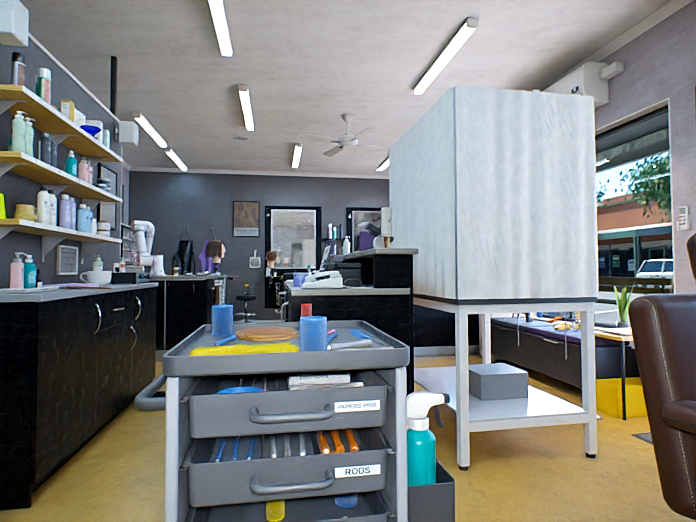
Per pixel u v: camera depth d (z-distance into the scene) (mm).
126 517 1685
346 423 668
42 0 2811
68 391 2044
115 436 2514
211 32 3197
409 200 2734
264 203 7677
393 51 3488
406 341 2166
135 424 2710
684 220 2782
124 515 1698
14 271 1857
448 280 2153
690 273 2771
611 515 1682
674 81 2883
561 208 2186
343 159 6869
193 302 4702
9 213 2073
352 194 7948
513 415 2140
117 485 1937
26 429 1764
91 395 2301
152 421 2762
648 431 2550
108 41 3315
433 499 710
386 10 2937
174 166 7271
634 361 3100
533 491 1867
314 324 672
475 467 2096
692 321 765
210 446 827
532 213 2160
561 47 3438
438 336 4831
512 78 3991
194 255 7418
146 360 3287
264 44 3370
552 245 2167
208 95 4342
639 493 1845
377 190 8029
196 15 2984
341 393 666
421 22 3082
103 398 2462
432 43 3368
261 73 3865
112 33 3204
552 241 2168
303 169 7533
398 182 2946
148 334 3338
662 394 740
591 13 2984
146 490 1892
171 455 622
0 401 1752
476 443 2386
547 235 2157
